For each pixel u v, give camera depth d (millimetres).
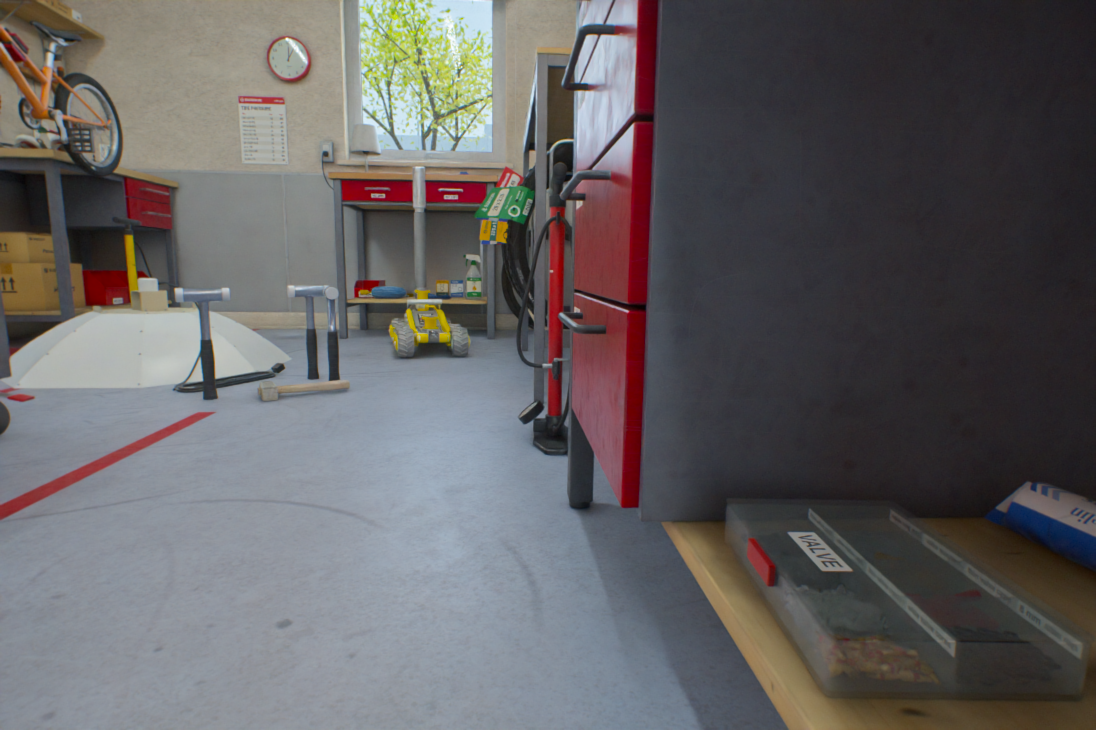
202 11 3710
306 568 837
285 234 3945
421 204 3201
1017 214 549
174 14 3703
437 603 753
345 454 1346
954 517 593
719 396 558
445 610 738
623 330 573
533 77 1925
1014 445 585
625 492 582
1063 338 570
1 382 2112
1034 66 529
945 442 580
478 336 3713
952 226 547
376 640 677
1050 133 539
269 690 595
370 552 886
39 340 2268
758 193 531
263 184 3889
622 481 581
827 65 518
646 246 546
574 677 620
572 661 645
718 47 510
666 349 548
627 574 831
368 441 1449
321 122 3854
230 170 3865
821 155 529
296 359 2710
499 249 4048
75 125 2910
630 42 543
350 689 598
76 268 3156
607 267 662
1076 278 562
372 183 3386
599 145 718
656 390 553
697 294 542
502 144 4031
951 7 517
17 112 3349
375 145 3692
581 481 1046
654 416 557
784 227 537
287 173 3886
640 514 575
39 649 654
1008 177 543
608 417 654
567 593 780
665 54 508
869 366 563
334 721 556
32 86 3456
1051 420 583
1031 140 539
